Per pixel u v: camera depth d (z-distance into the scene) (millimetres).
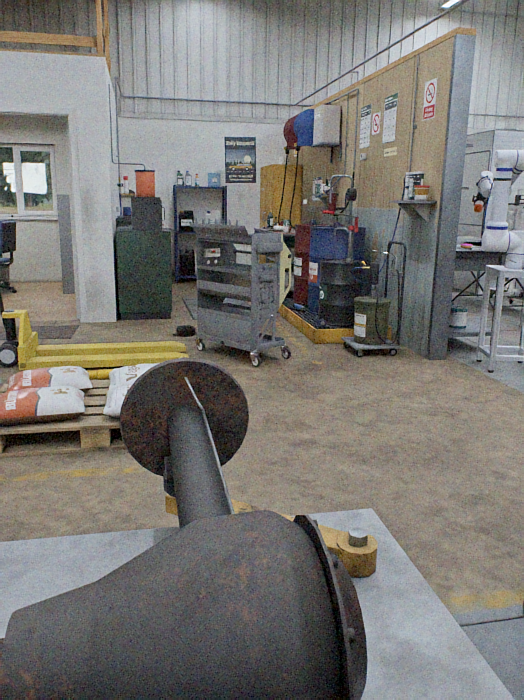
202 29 8699
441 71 4570
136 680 518
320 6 8967
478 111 9863
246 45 8890
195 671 506
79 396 3163
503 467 2932
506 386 4250
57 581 945
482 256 4980
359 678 569
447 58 4475
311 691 512
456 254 4928
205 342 5412
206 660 507
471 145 4793
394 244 5533
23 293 8000
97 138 5793
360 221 6374
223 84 8957
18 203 8887
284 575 551
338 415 3612
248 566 555
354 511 1177
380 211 5832
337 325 5486
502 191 4361
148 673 517
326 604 554
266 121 9185
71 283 8007
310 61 9131
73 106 5682
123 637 535
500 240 4452
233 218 9454
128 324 6132
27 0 8178
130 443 1238
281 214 8643
